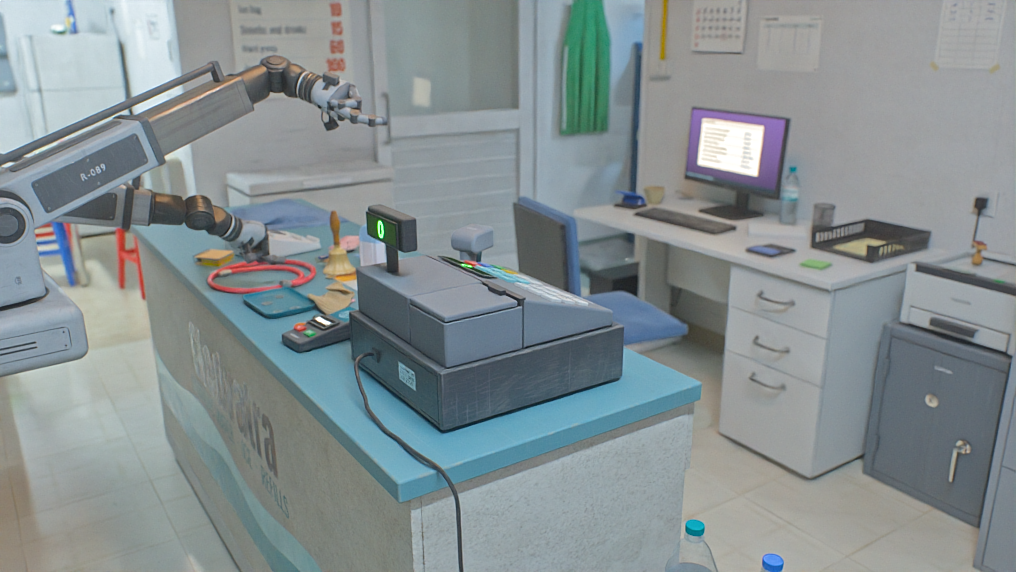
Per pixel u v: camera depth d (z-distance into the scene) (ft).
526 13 15.289
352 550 4.744
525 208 9.760
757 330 9.480
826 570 7.840
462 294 4.423
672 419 4.810
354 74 14.574
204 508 8.862
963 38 9.056
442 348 4.163
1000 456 7.455
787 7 10.845
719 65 11.955
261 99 5.339
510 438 4.194
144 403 11.419
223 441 7.168
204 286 6.670
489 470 4.084
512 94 16.429
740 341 9.726
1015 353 7.187
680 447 4.915
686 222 10.777
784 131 10.412
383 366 4.717
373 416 4.369
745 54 11.538
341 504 4.765
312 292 6.499
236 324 5.821
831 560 7.984
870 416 9.272
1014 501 7.421
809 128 10.887
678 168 12.995
